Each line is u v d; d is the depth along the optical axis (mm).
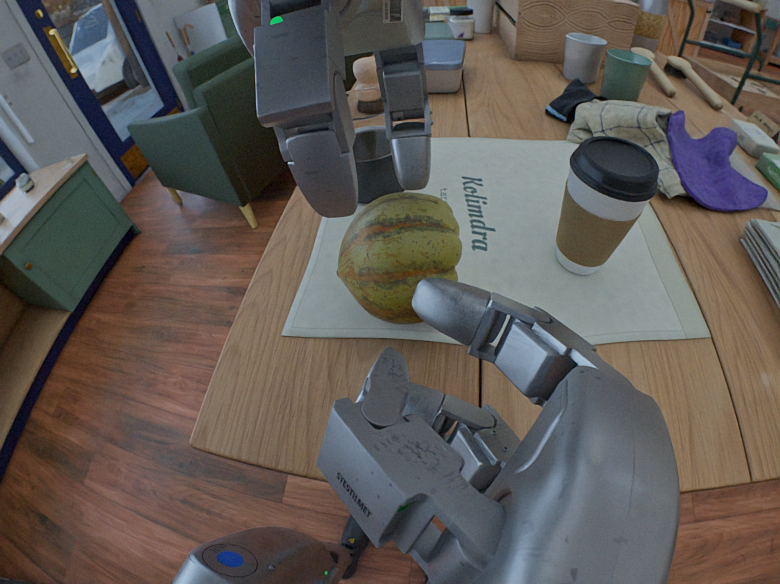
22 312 1355
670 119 324
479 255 290
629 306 239
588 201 202
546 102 470
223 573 224
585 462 60
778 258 211
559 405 82
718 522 607
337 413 89
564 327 128
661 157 325
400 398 103
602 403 74
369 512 79
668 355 210
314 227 340
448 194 345
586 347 113
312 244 325
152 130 1295
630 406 74
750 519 578
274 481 889
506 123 432
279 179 1818
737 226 275
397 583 694
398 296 198
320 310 275
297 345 260
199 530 804
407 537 77
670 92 472
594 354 108
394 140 183
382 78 161
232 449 214
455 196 342
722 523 601
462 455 138
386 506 74
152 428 1016
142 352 1220
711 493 660
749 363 190
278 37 90
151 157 1512
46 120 1370
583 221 216
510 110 457
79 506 839
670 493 52
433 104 489
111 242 1530
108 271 1572
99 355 1237
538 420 96
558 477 60
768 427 158
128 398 1096
